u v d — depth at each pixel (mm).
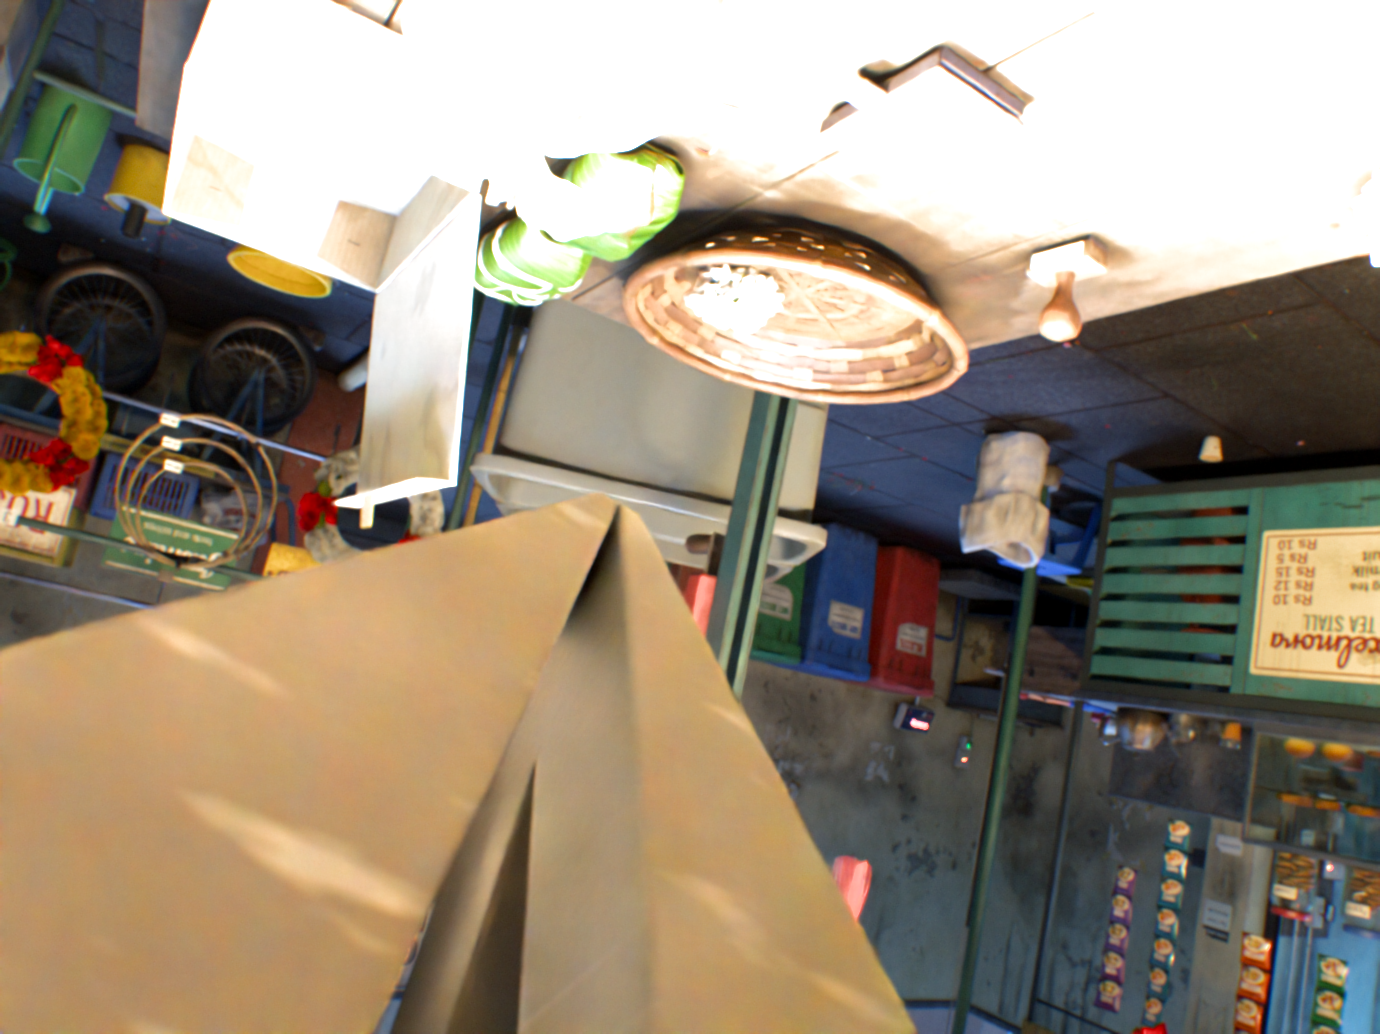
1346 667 2667
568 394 1391
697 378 1406
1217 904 4077
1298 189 624
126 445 3618
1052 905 3246
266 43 621
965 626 6760
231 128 844
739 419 1400
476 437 2289
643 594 57
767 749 5848
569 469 1369
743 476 1177
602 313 1122
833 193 762
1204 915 4110
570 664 58
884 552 5905
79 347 3565
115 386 4179
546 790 51
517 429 1380
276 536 4412
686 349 1041
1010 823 6646
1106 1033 5628
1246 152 600
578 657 57
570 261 911
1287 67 519
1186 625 3727
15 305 3991
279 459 4524
